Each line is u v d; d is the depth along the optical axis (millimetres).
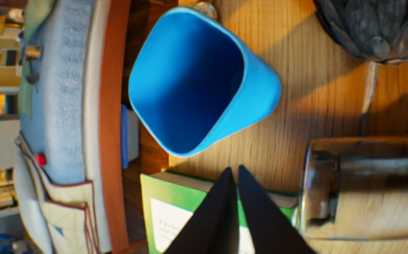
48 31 888
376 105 127
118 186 1202
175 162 240
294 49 161
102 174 1103
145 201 224
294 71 163
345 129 143
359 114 136
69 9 819
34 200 797
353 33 87
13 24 1835
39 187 922
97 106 1072
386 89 121
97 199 1106
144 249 1497
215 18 191
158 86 136
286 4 159
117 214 1200
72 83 921
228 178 59
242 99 88
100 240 1121
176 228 200
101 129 1080
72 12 836
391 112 120
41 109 948
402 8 57
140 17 1332
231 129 112
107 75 1070
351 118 140
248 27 181
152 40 112
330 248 149
